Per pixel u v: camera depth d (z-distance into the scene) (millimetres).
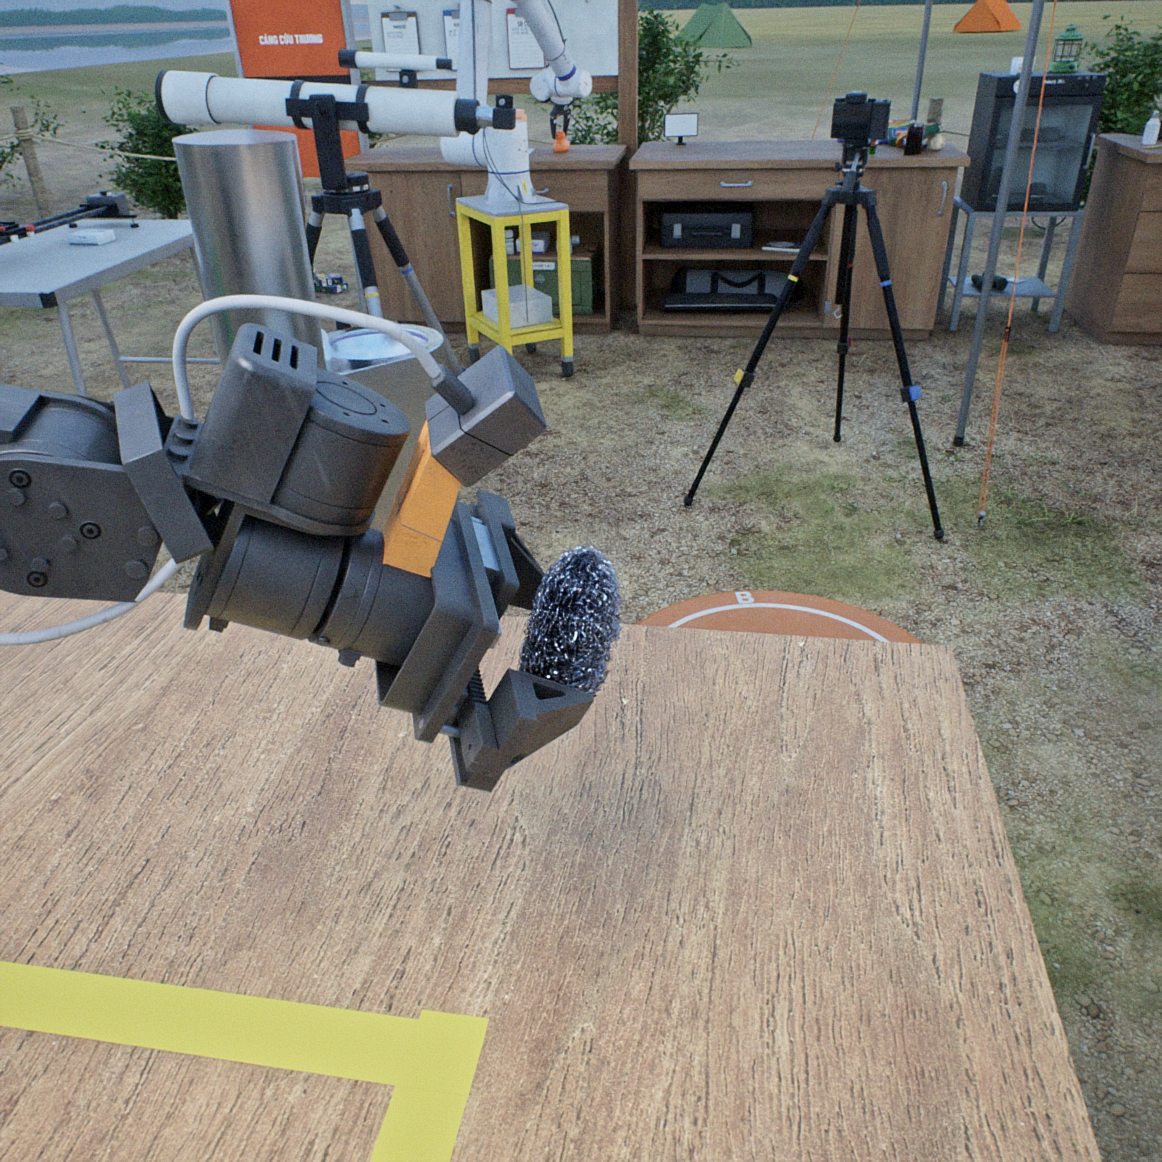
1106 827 1774
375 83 4622
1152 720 2032
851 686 727
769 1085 460
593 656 457
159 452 355
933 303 4217
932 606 2438
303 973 521
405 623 419
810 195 4070
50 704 734
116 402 402
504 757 412
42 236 3170
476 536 463
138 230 3217
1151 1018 1441
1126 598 2446
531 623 460
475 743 412
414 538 409
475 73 3619
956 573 2575
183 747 686
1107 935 1570
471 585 424
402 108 2367
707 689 728
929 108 4733
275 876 580
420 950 532
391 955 529
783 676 740
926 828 600
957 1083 458
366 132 2432
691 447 3363
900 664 749
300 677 756
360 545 414
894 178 3991
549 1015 495
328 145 2395
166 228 3234
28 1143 445
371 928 545
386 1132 445
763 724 691
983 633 2328
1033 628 2341
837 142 4419
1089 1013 1451
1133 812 1805
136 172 6641
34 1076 474
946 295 5006
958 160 3896
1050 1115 444
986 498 2957
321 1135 445
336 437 369
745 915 546
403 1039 485
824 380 3925
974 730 679
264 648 792
